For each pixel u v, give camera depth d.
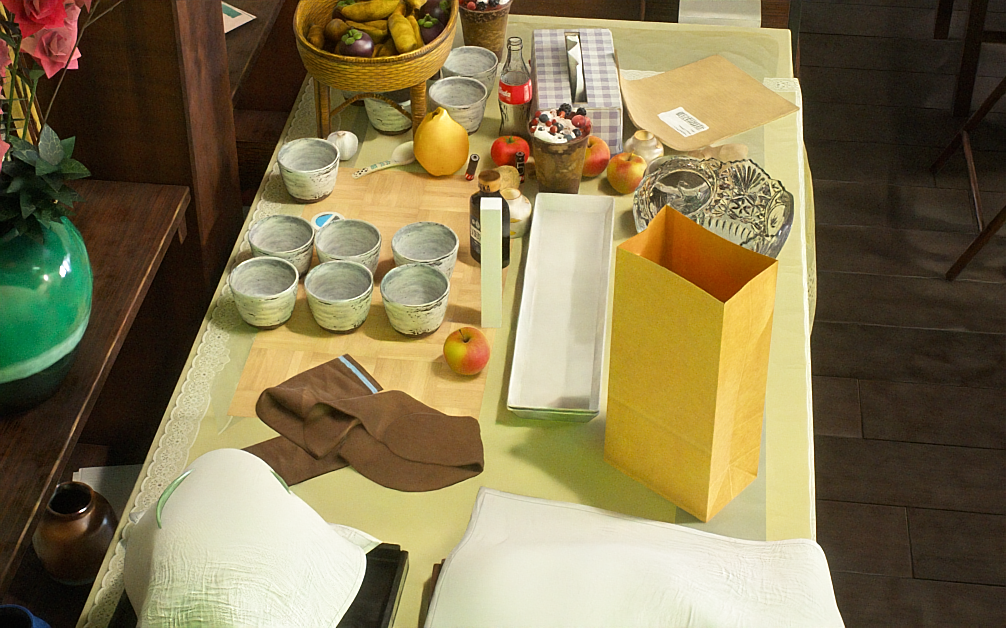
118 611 1.875
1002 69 4.298
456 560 1.897
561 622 1.804
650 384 1.969
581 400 2.166
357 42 2.579
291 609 1.709
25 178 1.892
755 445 2.025
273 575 1.702
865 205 3.825
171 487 1.800
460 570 1.876
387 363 2.253
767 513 2.012
